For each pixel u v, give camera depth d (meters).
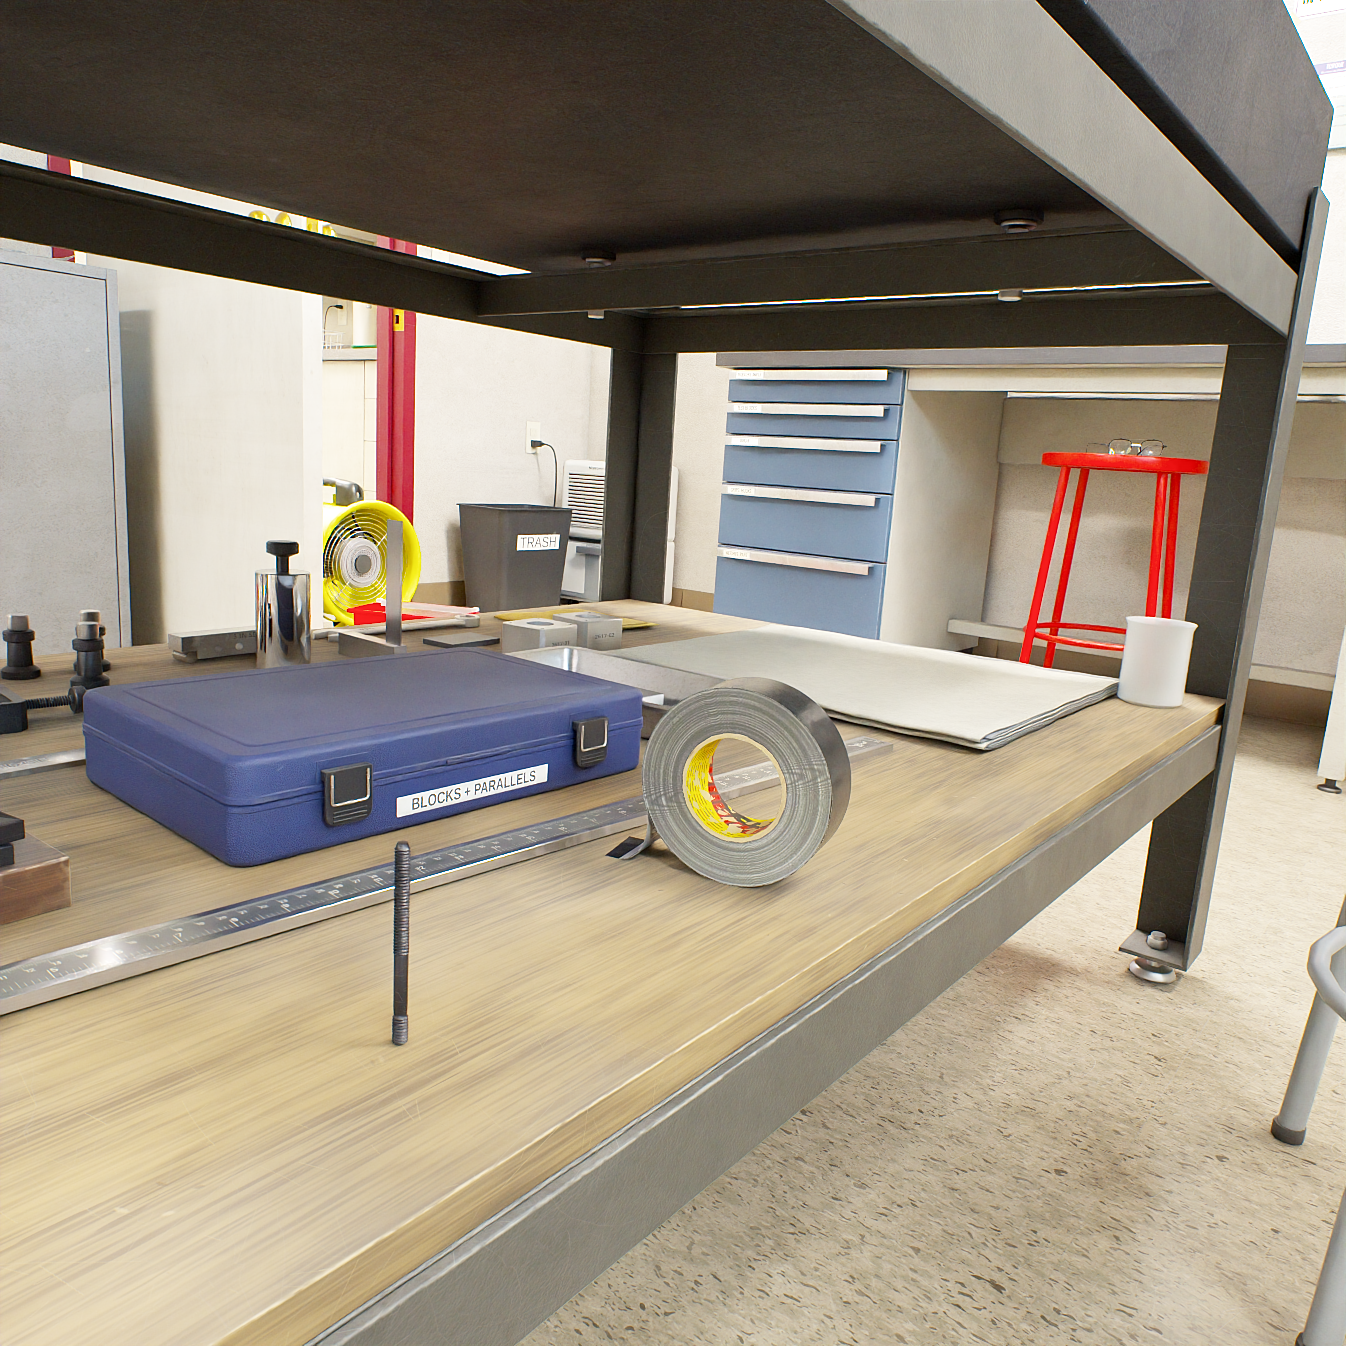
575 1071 0.403
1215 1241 0.827
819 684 1.088
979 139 0.779
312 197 1.102
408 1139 0.357
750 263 1.142
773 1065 0.473
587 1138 0.384
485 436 3.771
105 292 2.296
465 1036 0.422
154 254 1.082
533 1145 0.361
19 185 0.979
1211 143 0.769
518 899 0.554
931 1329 0.724
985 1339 0.719
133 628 2.699
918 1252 0.795
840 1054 0.527
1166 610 2.547
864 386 2.627
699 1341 0.702
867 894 0.589
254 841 0.569
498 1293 0.348
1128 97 0.677
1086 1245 0.814
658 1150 0.410
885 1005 0.561
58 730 0.806
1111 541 2.998
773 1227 0.812
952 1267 0.782
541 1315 0.369
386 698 0.708
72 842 0.593
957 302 1.334
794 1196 0.848
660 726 0.593
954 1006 1.169
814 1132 0.931
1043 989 1.221
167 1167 0.337
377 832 0.628
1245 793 2.077
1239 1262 0.806
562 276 1.311
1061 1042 1.107
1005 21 0.477
